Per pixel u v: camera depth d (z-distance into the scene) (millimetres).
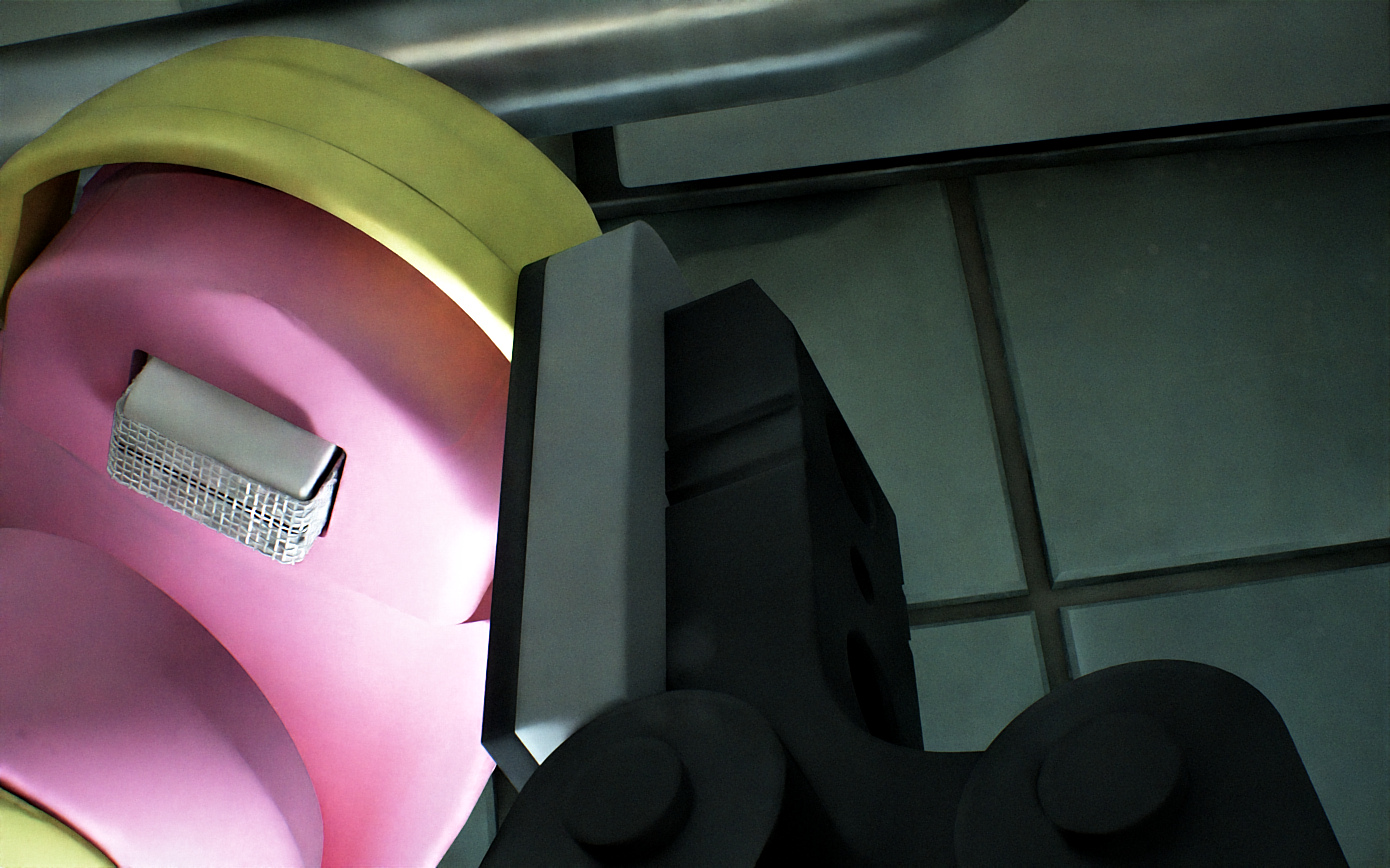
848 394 455
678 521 102
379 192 116
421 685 142
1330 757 408
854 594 102
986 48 404
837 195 481
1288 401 447
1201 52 410
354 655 141
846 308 466
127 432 121
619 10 219
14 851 106
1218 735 72
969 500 440
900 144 426
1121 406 449
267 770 112
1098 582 432
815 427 106
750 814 79
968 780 76
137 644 106
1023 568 433
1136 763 71
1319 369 450
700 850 79
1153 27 403
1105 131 429
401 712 146
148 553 140
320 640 141
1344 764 407
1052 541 434
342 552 126
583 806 81
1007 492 442
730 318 112
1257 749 71
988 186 479
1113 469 441
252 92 121
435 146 121
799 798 81
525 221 122
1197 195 474
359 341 117
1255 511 434
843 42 221
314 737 150
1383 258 463
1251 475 439
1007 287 465
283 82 122
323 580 129
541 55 219
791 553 97
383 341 118
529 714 90
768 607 95
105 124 120
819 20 219
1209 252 467
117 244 119
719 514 101
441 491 120
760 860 78
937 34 224
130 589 107
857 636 100
